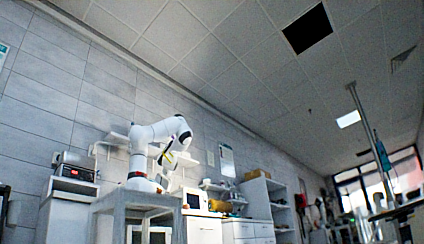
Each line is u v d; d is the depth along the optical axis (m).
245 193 3.442
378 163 3.035
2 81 1.471
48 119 1.687
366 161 7.570
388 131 5.504
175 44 2.632
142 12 2.244
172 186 2.490
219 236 2.133
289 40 2.722
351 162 7.407
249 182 3.441
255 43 2.734
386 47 2.920
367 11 2.414
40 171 1.527
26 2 1.782
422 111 4.698
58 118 1.755
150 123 2.538
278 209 3.681
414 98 4.182
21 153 1.457
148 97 2.645
